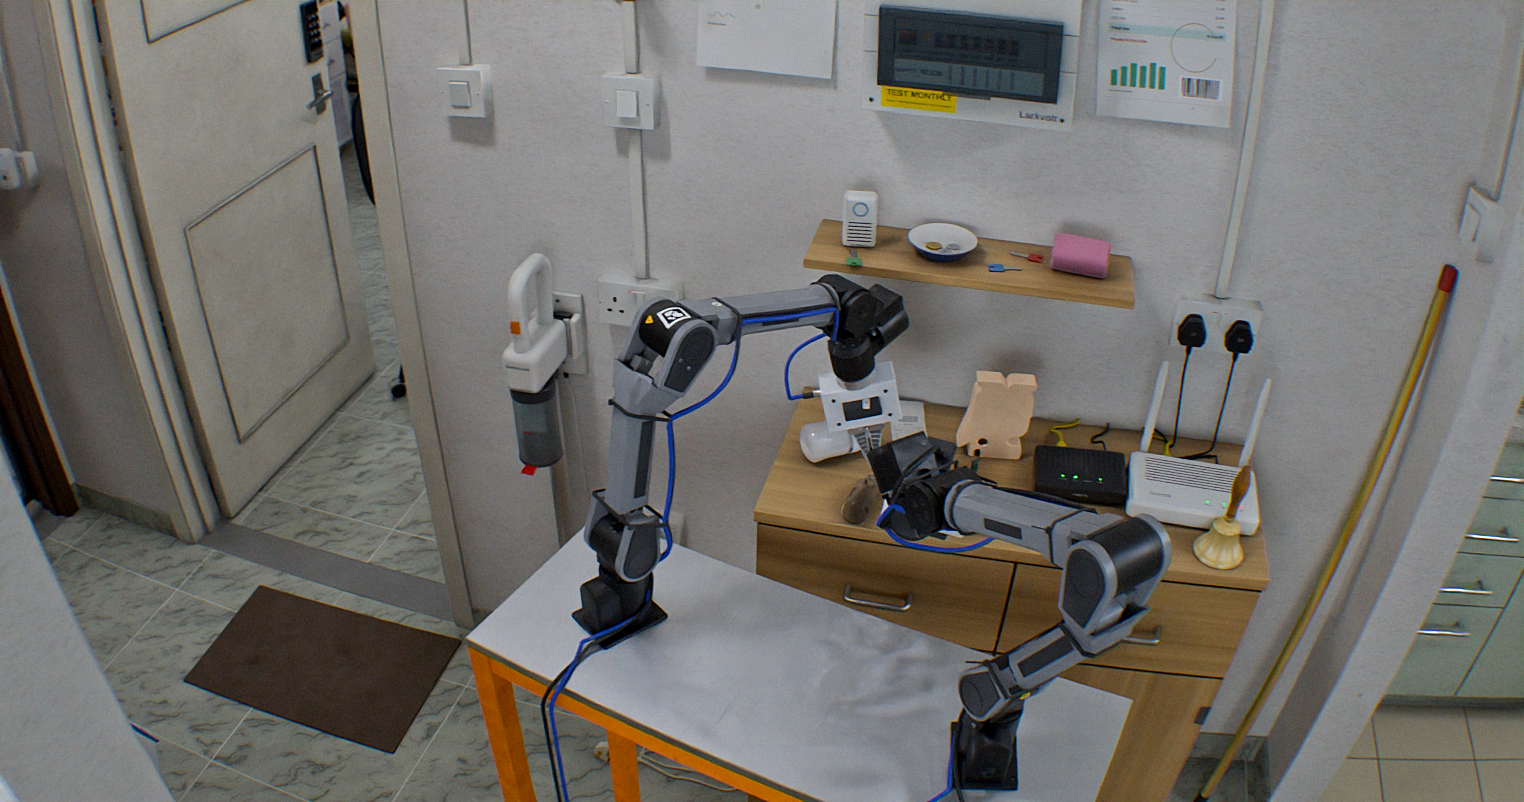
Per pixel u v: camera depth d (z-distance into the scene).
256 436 2.977
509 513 2.302
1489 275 1.256
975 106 1.509
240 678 2.360
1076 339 1.695
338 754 2.178
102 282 2.409
